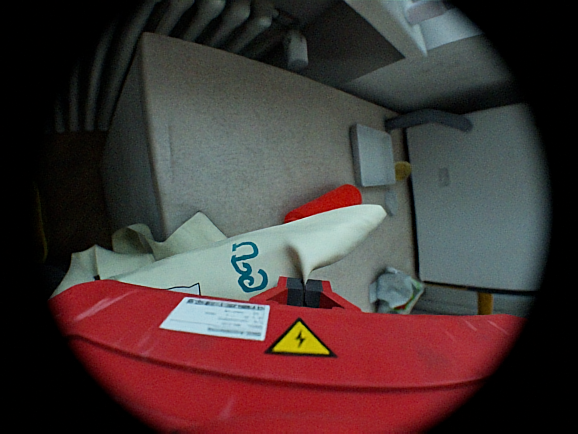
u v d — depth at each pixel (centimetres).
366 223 17.2
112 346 5.6
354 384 5.3
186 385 5.1
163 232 24.7
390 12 25.9
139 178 30.8
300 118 39.3
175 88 24.4
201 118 26.7
